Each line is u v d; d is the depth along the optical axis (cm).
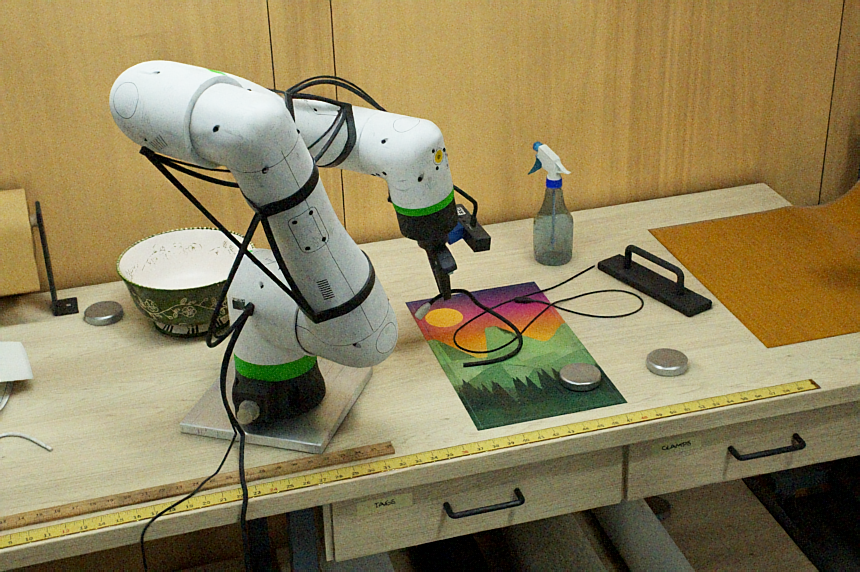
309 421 216.6
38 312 255.2
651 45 277.4
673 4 274.7
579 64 274.6
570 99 277.6
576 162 284.6
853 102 297.7
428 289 259.0
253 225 179.2
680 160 291.7
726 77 285.8
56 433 219.2
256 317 208.8
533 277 262.2
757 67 286.9
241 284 210.1
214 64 253.1
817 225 278.2
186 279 257.0
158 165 184.7
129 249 249.7
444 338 242.1
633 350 237.0
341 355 201.4
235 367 219.3
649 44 277.2
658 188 293.3
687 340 239.6
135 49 247.7
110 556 295.0
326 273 189.3
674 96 284.3
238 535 302.3
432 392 226.6
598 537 295.1
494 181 281.0
